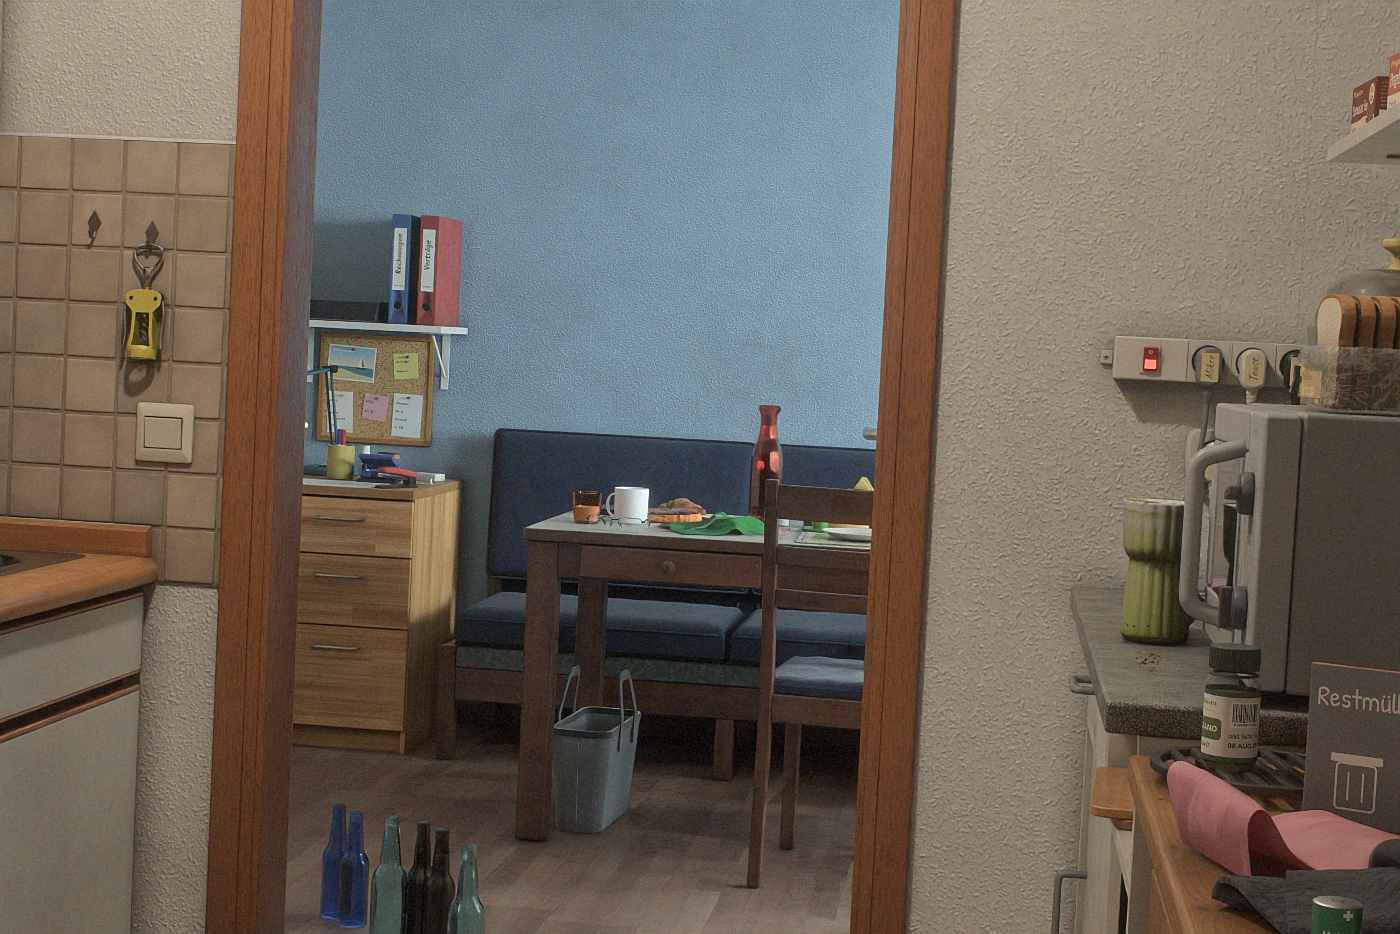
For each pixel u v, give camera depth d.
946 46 2.939
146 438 3.104
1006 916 2.994
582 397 6.797
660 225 6.742
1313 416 1.939
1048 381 2.956
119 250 3.111
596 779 5.412
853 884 3.011
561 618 6.206
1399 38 2.878
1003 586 2.975
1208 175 2.917
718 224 6.719
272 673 3.133
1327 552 1.942
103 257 3.113
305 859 5.027
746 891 4.937
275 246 3.074
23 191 3.126
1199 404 2.931
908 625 2.979
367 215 6.860
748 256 6.711
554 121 6.770
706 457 6.639
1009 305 2.958
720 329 6.732
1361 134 2.514
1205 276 2.923
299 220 3.138
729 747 6.164
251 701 3.105
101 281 3.115
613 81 6.741
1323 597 1.944
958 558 2.982
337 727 6.370
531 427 6.822
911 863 3.008
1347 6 2.884
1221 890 1.388
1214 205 2.917
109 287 3.114
